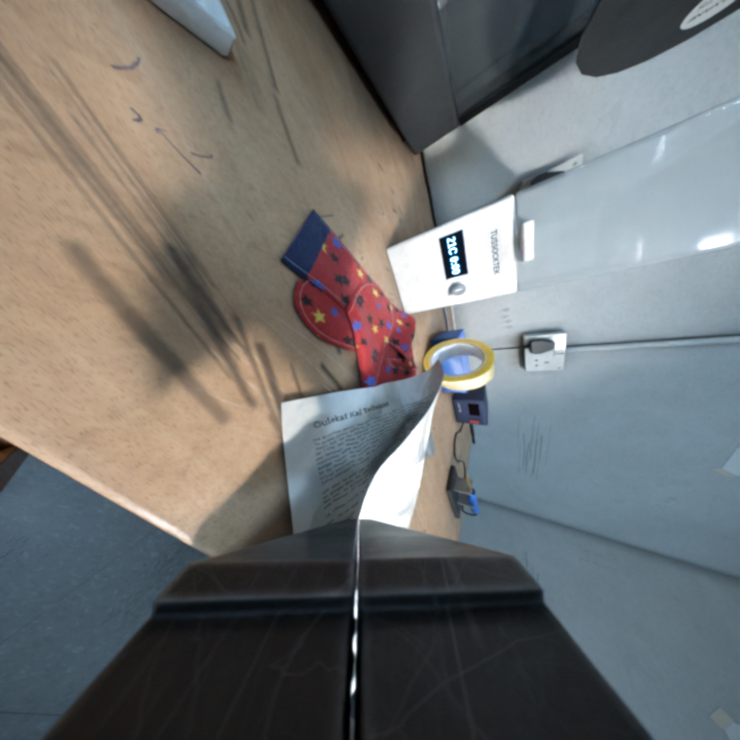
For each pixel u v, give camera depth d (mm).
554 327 525
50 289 55
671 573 731
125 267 67
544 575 799
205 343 84
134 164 70
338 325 152
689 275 382
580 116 342
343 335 156
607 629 652
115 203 66
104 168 65
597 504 782
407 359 265
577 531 906
